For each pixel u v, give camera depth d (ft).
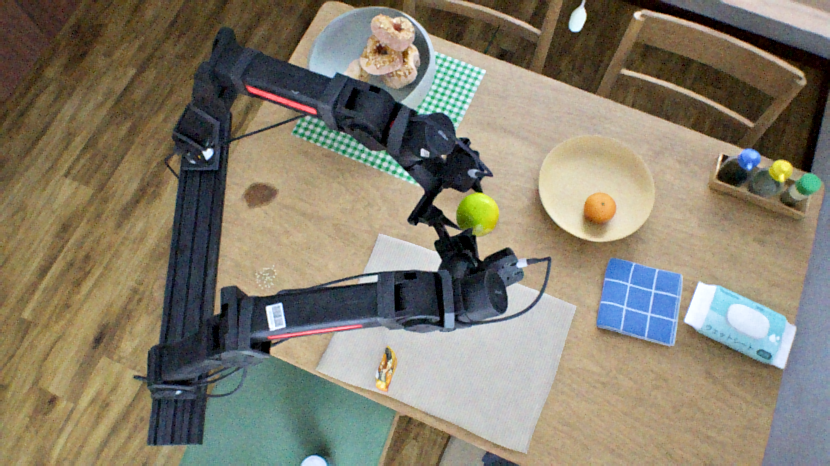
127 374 6.109
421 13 7.637
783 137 7.118
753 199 4.262
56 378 6.085
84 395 6.034
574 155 4.387
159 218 6.673
